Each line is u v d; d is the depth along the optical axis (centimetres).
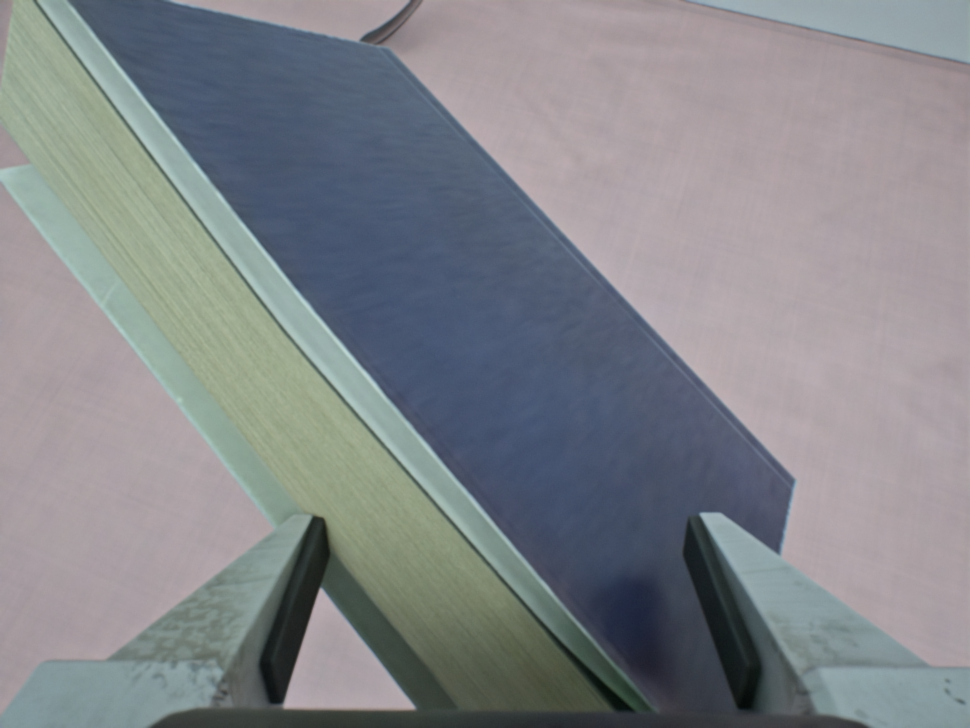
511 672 10.2
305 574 10.4
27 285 37.1
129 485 32.5
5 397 34.5
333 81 16.5
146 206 11.6
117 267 12.7
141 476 32.6
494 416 11.7
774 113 40.5
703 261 36.5
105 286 13.9
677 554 12.2
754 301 35.5
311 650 29.3
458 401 11.3
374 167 14.9
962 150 39.0
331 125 14.9
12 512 32.1
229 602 9.1
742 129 40.1
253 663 8.7
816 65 41.9
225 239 11.0
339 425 10.6
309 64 16.3
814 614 8.5
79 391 34.5
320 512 11.6
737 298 35.6
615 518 11.8
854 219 37.3
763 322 35.0
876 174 38.5
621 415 14.4
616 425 14.0
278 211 11.7
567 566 10.2
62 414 34.0
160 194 11.3
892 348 34.2
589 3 44.7
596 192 38.6
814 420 32.8
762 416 32.9
